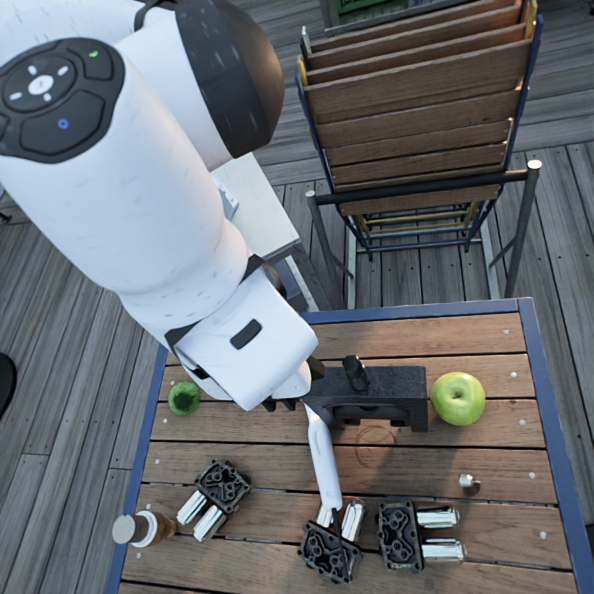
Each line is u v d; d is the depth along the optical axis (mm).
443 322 716
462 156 924
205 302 243
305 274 1195
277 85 274
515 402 629
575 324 1351
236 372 250
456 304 723
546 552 540
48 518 1566
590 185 1556
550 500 563
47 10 362
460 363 677
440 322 718
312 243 1798
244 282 261
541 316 1392
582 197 1544
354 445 684
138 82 175
